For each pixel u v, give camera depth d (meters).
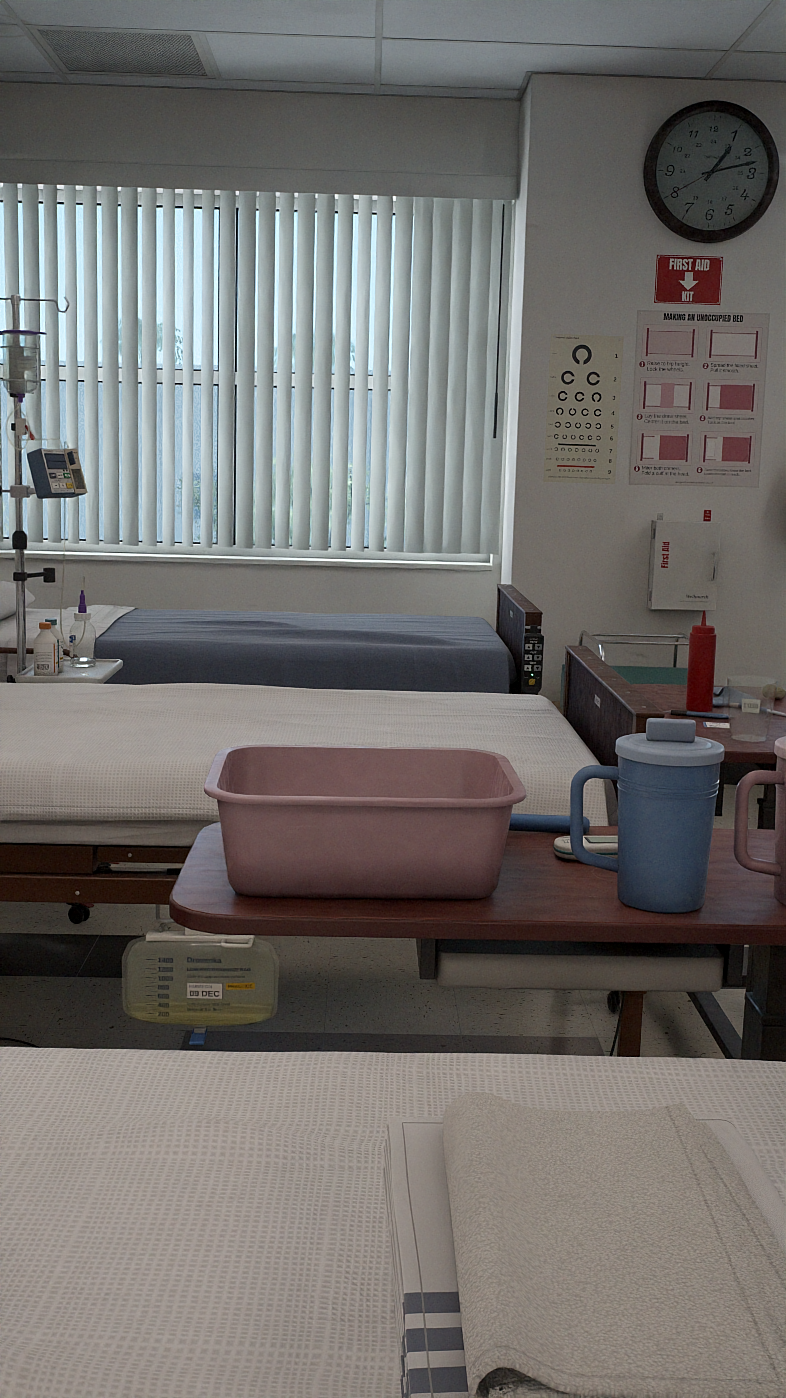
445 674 4.200
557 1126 1.006
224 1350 0.873
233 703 3.178
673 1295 0.807
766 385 5.376
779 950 1.572
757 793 5.482
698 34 4.651
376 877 1.429
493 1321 0.751
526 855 1.624
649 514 5.447
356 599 5.876
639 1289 0.812
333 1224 1.021
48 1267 0.957
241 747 1.623
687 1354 0.754
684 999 3.345
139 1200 1.046
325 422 5.684
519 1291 0.787
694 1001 3.129
